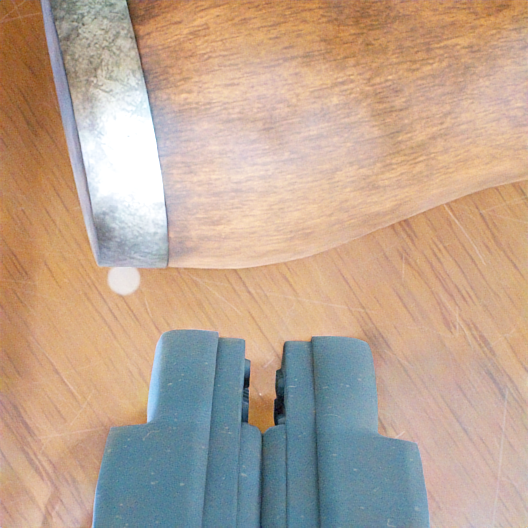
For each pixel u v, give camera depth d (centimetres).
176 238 44.1
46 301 52.8
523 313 54.7
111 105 41.2
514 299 54.7
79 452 52.6
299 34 41.0
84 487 52.5
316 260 54.0
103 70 41.2
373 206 44.6
